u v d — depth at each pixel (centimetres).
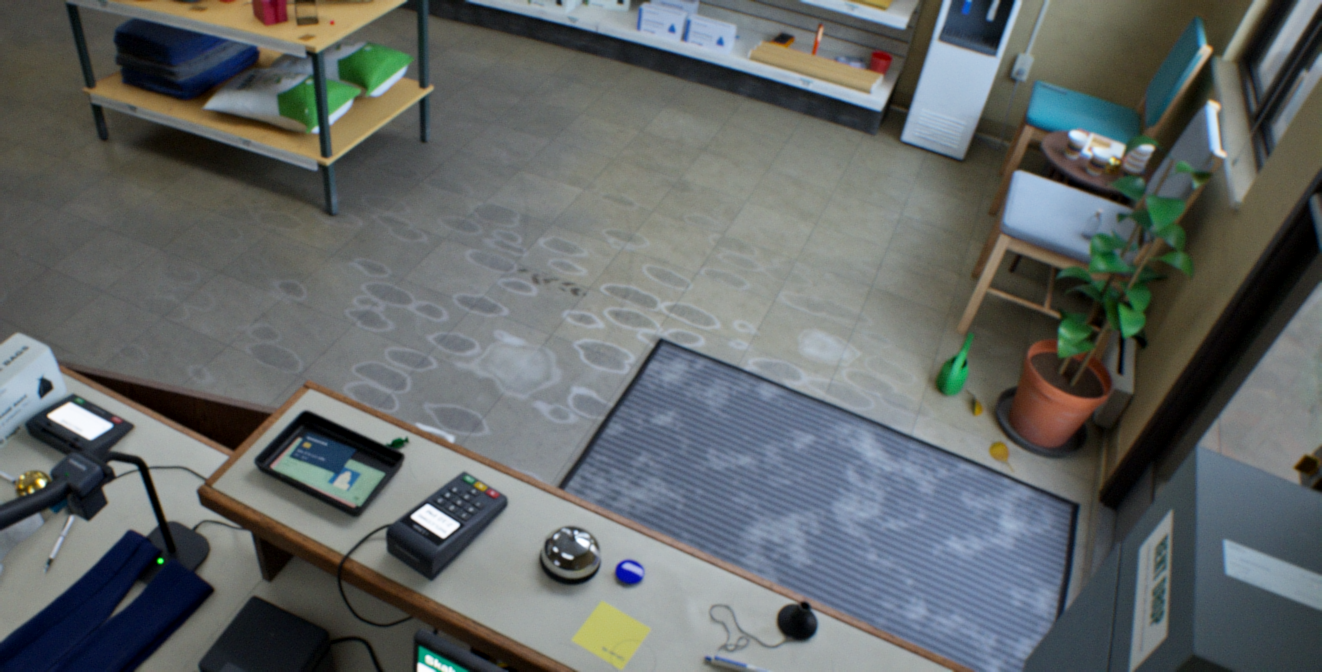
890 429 296.6
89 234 366.3
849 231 375.5
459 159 406.0
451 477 140.6
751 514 271.9
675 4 462.0
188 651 152.7
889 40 434.2
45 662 149.8
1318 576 114.0
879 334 330.5
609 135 423.6
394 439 143.8
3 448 182.9
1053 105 361.8
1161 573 126.0
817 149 421.8
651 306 337.9
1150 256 278.3
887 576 257.0
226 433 210.4
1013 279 357.2
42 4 538.4
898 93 450.0
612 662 119.6
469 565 129.8
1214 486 125.2
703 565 130.2
